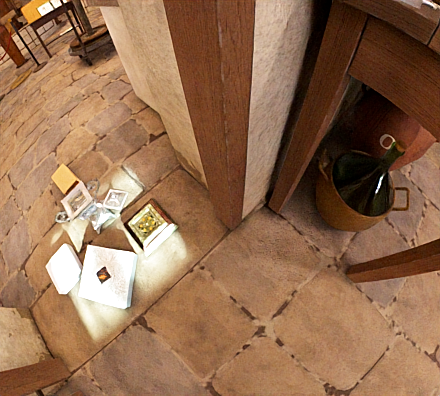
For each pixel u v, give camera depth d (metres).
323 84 0.328
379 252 0.824
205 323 0.741
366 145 0.807
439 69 0.157
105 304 0.764
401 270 0.475
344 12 0.198
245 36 0.202
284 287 0.791
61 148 1.155
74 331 0.701
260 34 0.217
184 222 0.917
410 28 0.135
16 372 0.367
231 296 0.787
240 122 0.340
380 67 0.229
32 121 1.348
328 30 0.240
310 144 0.471
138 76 1.004
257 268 0.828
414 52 0.170
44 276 0.804
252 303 0.770
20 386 0.337
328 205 0.734
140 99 1.297
